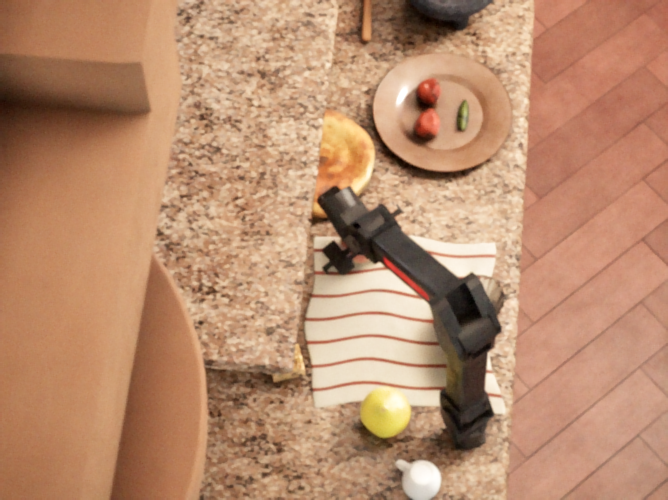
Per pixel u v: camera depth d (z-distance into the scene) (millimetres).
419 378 2627
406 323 2673
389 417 2508
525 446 3515
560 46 4019
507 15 2974
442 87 2888
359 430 2583
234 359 2338
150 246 1238
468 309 2261
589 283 3706
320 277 2711
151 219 1229
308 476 2545
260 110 2541
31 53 1146
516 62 2925
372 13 2971
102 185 1181
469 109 2867
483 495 2534
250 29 2615
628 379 3594
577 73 3981
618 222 3784
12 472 1075
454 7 2844
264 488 2534
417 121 2817
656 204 3808
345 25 2957
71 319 1129
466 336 2237
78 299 1137
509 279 2716
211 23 2619
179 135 2517
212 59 2586
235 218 2448
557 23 4052
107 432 1119
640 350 3628
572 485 3474
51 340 1121
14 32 1151
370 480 2543
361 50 2932
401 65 2891
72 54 1145
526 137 2861
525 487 3470
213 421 2586
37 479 1073
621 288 3701
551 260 3733
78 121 1207
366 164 2772
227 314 2372
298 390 2614
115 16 1155
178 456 1199
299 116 2537
